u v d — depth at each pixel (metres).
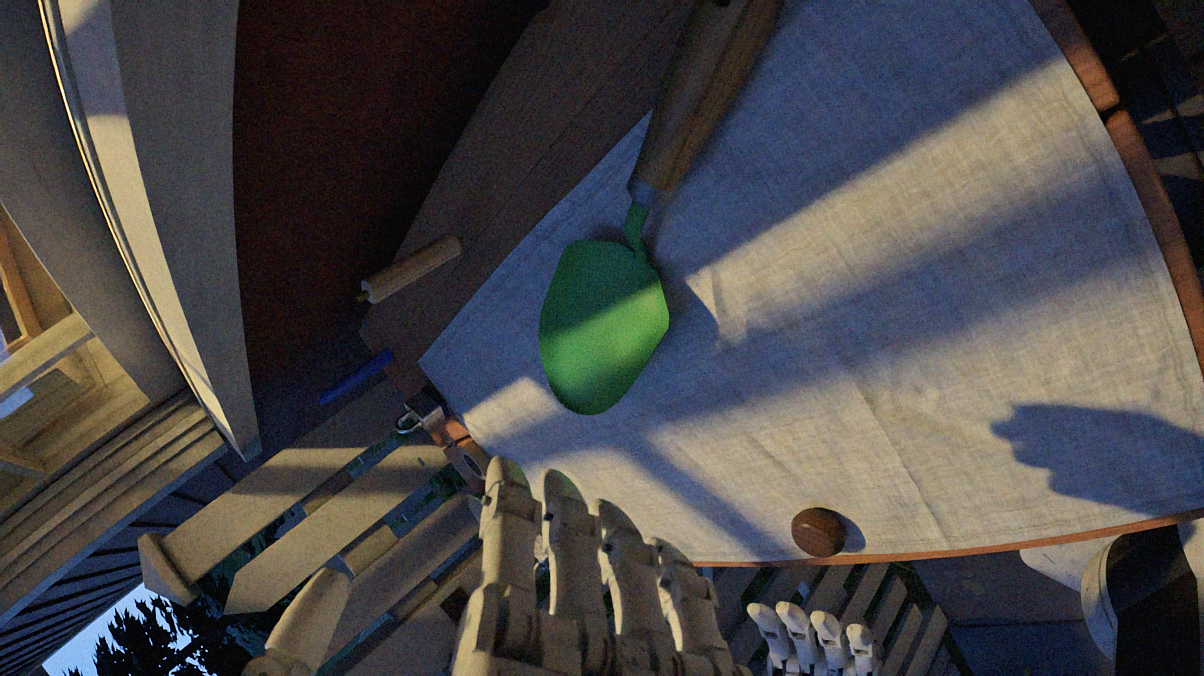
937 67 0.181
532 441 0.544
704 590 0.174
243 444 0.680
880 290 0.244
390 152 0.396
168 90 0.124
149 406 0.660
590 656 0.125
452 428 0.673
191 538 0.617
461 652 0.115
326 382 1.055
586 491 0.527
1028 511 0.243
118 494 0.622
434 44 0.303
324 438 0.759
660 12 0.241
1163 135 0.604
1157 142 0.615
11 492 0.496
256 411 0.846
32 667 1.194
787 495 0.354
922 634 1.320
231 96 0.148
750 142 0.249
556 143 0.326
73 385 0.562
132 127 0.123
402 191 0.476
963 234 0.207
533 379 0.480
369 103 0.303
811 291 0.269
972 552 0.280
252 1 0.177
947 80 0.181
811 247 0.257
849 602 1.201
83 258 0.316
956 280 0.218
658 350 0.361
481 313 0.479
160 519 0.993
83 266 0.323
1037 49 0.154
